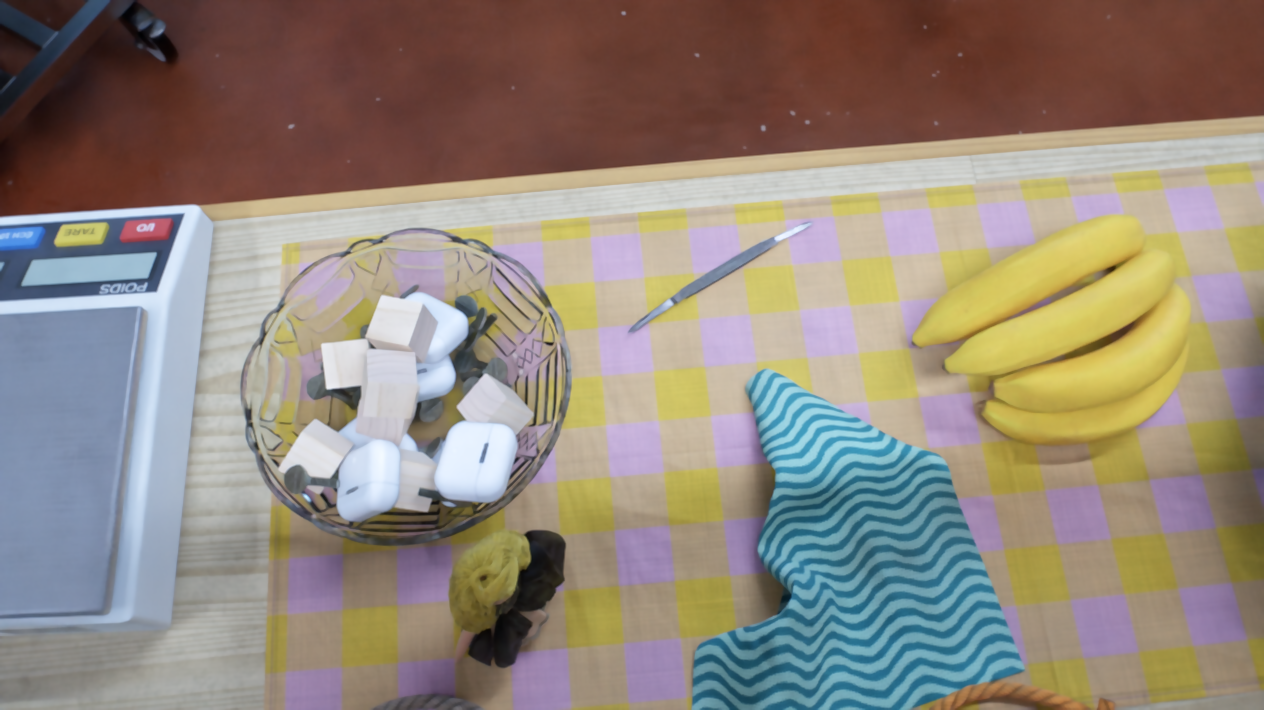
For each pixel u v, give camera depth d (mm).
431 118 1821
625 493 651
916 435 661
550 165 1779
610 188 734
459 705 598
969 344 618
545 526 645
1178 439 655
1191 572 624
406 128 1815
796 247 712
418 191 737
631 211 727
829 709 595
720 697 595
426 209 732
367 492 570
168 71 1875
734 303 698
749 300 698
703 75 1841
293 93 1849
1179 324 614
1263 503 638
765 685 572
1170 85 1812
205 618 629
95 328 606
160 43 1790
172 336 640
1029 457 653
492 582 494
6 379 595
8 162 1812
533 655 616
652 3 1903
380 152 1798
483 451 587
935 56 1845
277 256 721
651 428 667
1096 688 600
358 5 1919
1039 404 616
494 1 1914
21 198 1783
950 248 709
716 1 1901
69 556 555
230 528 650
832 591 614
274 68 1871
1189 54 1836
